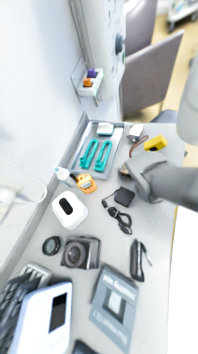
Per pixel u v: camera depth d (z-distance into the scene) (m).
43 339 0.305
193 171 0.171
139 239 0.392
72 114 0.546
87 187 0.436
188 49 2.020
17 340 0.297
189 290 0.441
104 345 0.333
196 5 2.091
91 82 0.526
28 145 0.391
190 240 0.486
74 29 0.490
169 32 2.238
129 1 1.321
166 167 0.240
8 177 0.359
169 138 0.507
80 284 0.383
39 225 0.482
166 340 0.316
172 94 1.787
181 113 0.249
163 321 0.325
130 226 0.407
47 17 0.398
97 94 0.669
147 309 0.336
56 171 0.417
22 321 0.305
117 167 0.507
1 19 0.310
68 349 0.345
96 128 0.615
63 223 0.413
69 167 0.538
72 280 0.391
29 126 0.384
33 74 0.375
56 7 0.420
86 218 0.452
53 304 0.331
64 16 0.447
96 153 0.556
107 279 0.332
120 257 0.385
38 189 0.458
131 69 1.103
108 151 0.526
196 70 0.207
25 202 0.385
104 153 0.547
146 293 0.345
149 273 0.358
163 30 2.315
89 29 0.490
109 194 0.469
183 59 1.974
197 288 0.440
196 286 0.442
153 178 0.246
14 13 0.330
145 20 1.362
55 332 0.318
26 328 0.295
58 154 0.513
